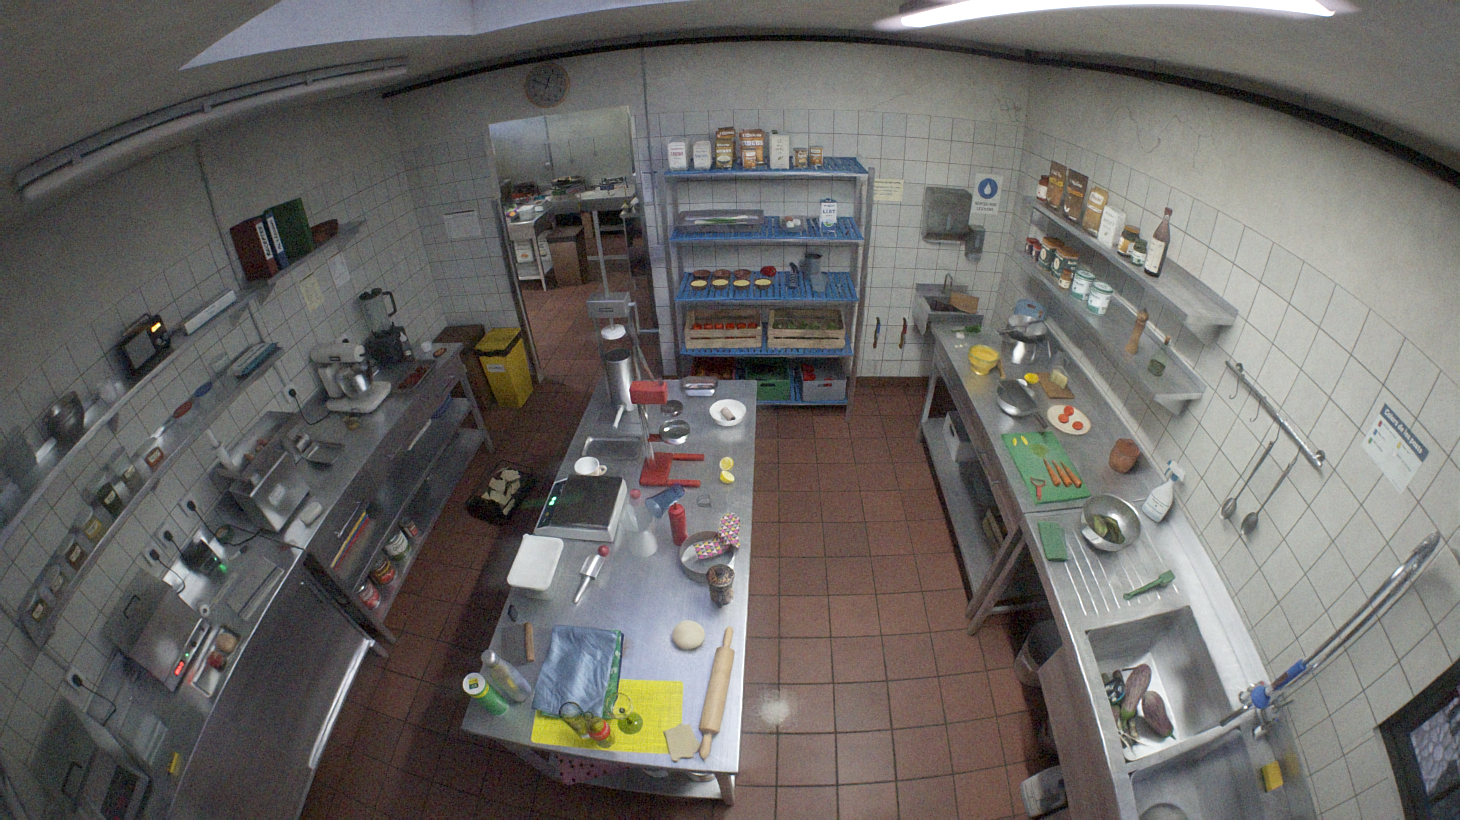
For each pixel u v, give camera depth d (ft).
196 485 5.041
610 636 4.513
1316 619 2.362
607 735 3.560
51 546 2.210
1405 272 1.645
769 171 8.850
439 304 12.377
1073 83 6.951
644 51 8.914
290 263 6.552
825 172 8.788
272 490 5.412
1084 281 6.578
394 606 7.724
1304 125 2.555
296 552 5.249
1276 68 2.073
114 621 2.749
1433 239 1.260
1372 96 1.217
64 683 1.706
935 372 10.070
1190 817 2.578
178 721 2.718
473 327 12.299
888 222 10.632
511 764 5.590
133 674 2.849
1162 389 4.826
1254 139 3.347
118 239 3.511
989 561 7.633
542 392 13.420
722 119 9.657
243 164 5.697
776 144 8.672
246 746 3.426
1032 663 5.904
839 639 7.395
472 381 12.166
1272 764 2.053
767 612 7.914
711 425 7.472
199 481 5.112
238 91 2.694
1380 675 1.308
